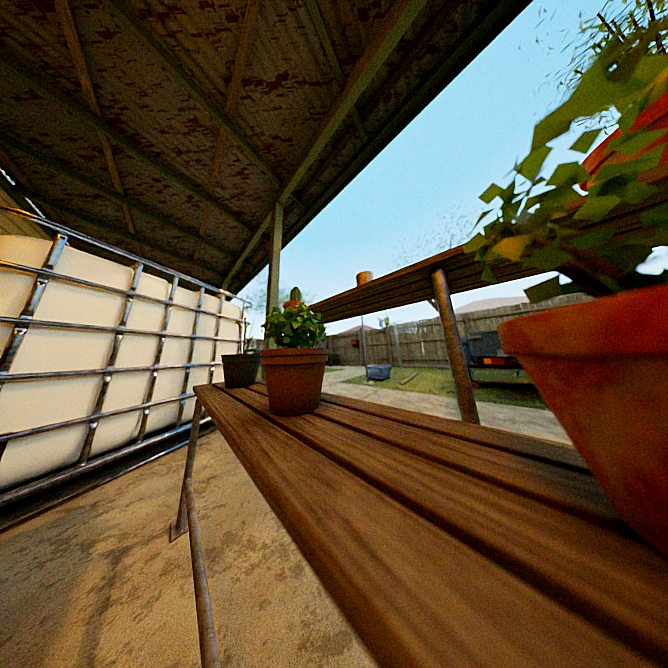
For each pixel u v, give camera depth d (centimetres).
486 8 77.3
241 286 372.2
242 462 17.2
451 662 5.1
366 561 7.7
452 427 20.7
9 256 53.5
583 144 12.0
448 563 7.5
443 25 82.5
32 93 108.9
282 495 11.5
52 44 91.2
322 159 138.8
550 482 11.8
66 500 57.0
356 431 21.6
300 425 22.9
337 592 7.4
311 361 27.6
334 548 8.2
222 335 124.2
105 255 278.4
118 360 72.9
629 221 20.7
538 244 12.5
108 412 67.2
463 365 24.5
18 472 51.3
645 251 12.8
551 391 10.2
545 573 7.1
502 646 5.4
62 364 59.8
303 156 124.3
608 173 12.7
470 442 18.0
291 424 23.3
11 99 112.0
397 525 9.2
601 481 9.2
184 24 84.5
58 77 102.3
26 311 53.7
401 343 538.0
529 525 9.0
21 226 181.8
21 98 111.4
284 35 86.4
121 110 114.6
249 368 55.3
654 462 6.8
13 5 81.9
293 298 83.3
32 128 125.5
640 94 10.8
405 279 35.1
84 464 61.6
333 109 101.2
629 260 9.6
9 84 105.9
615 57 8.0
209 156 138.6
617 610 6.0
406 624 5.9
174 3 80.1
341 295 45.1
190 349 100.4
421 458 14.9
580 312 7.7
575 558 7.5
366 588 6.8
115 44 90.9
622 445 7.5
